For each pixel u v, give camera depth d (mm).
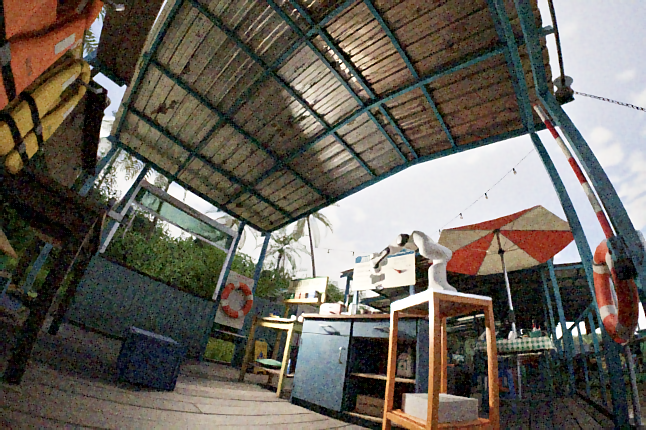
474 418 914
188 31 2104
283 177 3767
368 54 2195
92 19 539
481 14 1579
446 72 2010
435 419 826
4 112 431
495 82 2059
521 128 2304
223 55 2306
